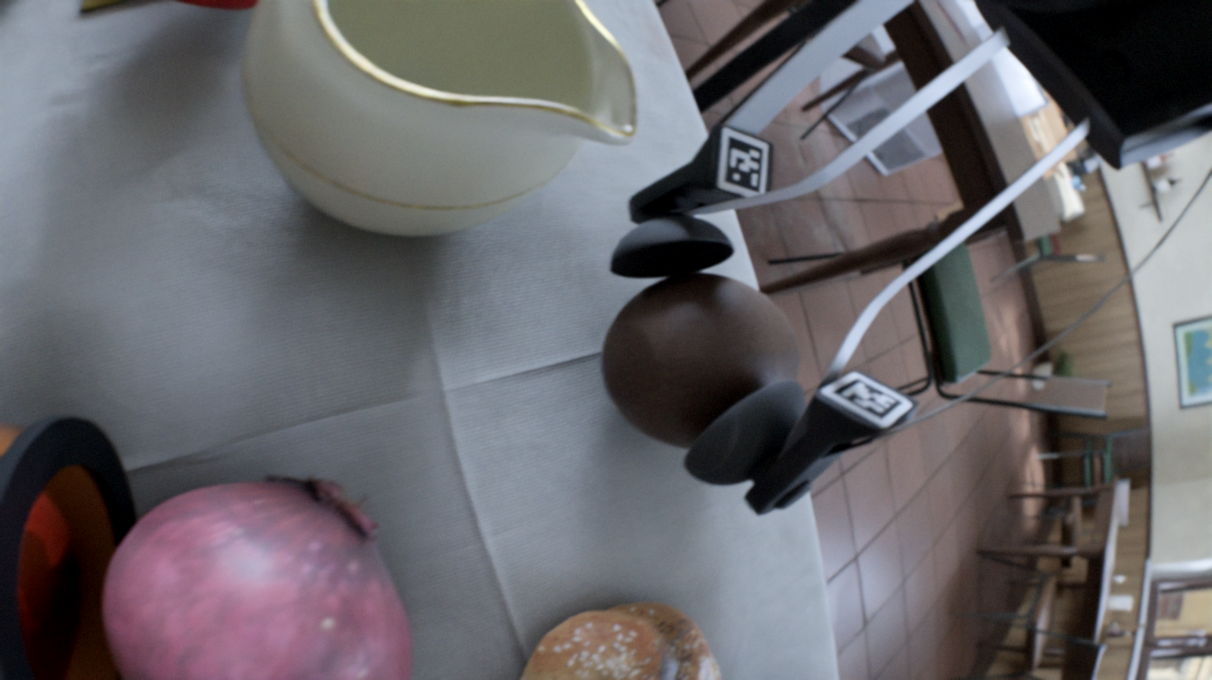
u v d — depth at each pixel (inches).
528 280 6.80
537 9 5.22
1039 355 125.98
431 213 4.01
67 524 2.27
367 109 3.14
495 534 5.91
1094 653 41.84
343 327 5.45
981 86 30.60
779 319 5.96
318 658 2.53
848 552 54.62
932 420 71.77
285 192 5.29
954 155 30.26
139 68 4.22
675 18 56.78
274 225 5.17
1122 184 90.37
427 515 5.54
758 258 54.43
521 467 6.26
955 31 31.77
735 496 7.97
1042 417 121.99
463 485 5.84
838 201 66.78
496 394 6.27
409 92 3.21
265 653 2.27
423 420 5.74
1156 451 89.48
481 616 5.58
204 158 4.75
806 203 61.96
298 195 5.37
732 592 7.60
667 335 5.40
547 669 5.23
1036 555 66.17
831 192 66.33
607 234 7.61
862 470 58.45
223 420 4.52
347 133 3.19
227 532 2.71
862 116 67.36
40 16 3.04
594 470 6.77
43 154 3.38
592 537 6.56
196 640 2.05
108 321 3.90
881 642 56.60
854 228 67.73
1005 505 90.80
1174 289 81.02
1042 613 56.75
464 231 6.45
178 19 4.54
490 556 5.81
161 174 4.42
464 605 5.51
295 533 3.09
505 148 3.74
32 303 3.28
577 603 6.25
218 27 4.89
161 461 4.03
